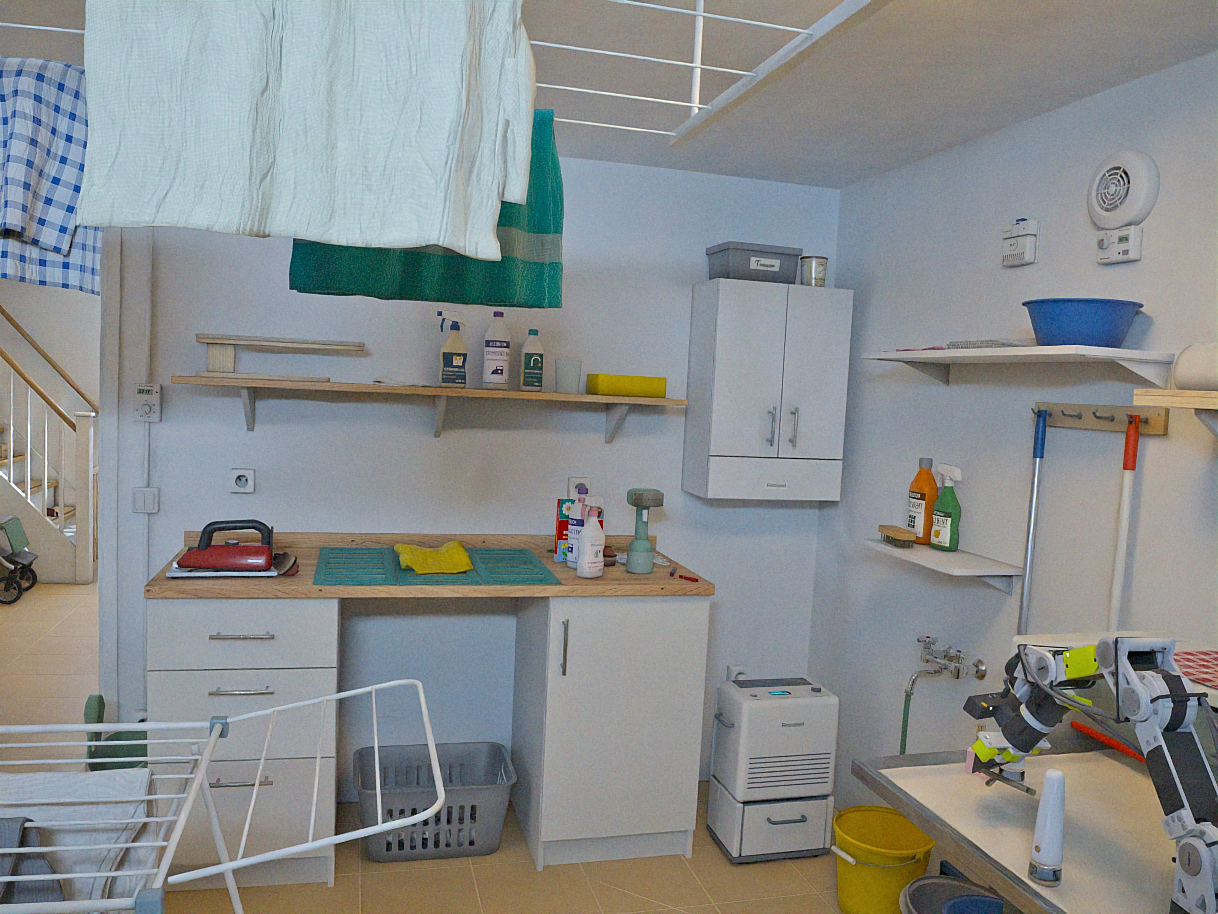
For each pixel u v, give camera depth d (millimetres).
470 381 3179
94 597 5770
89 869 1248
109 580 2929
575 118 2719
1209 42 1856
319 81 857
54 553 6041
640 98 1498
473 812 2942
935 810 1471
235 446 3003
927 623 2858
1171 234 2007
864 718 3192
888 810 2795
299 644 2557
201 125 827
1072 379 2293
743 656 3534
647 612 2810
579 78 2356
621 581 2805
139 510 2914
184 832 2521
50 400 5959
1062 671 1342
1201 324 1928
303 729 2580
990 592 2575
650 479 3375
